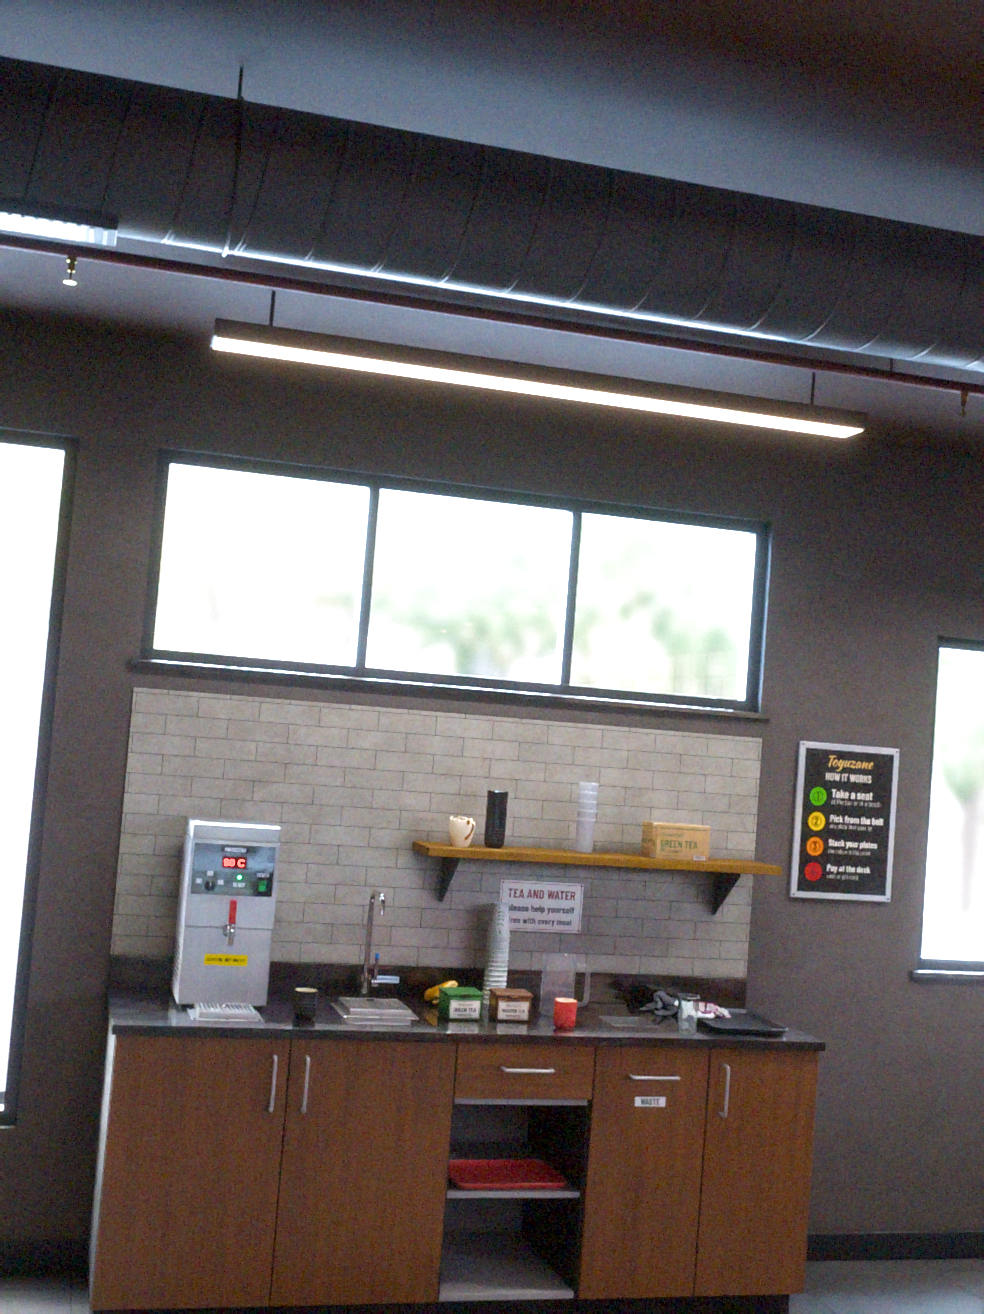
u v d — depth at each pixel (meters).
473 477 5.276
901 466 5.721
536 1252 5.010
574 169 2.954
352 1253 4.471
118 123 2.694
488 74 2.840
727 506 5.527
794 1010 5.528
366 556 5.214
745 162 3.162
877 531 5.685
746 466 5.552
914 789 5.689
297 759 5.073
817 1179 5.530
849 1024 5.585
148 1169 4.326
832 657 5.618
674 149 3.123
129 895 4.914
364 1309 4.553
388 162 2.825
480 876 5.226
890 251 3.098
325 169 2.790
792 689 5.570
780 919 5.526
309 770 5.082
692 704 5.512
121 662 4.939
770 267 3.030
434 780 5.195
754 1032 4.905
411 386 5.228
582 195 2.925
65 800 4.878
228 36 2.765
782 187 3.283
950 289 3.132
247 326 4.266
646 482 5.446
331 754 5.104
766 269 3.030
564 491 5.362
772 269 3.033
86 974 4.877
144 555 4.970
